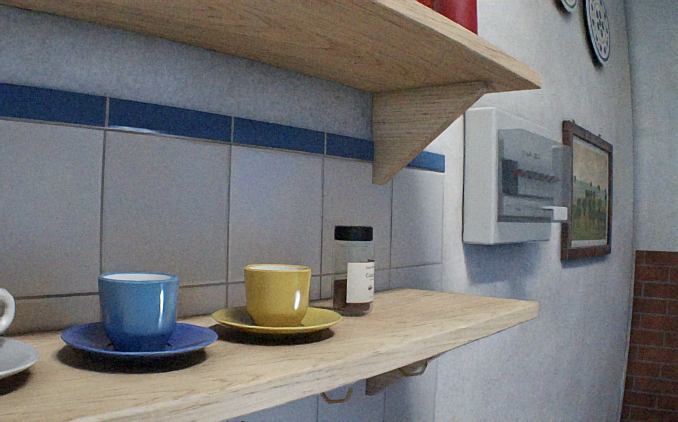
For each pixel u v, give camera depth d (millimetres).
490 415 1146
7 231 442
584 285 1616
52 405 286
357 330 539
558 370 1469
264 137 658
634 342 2124
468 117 1012
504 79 692
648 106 2108
